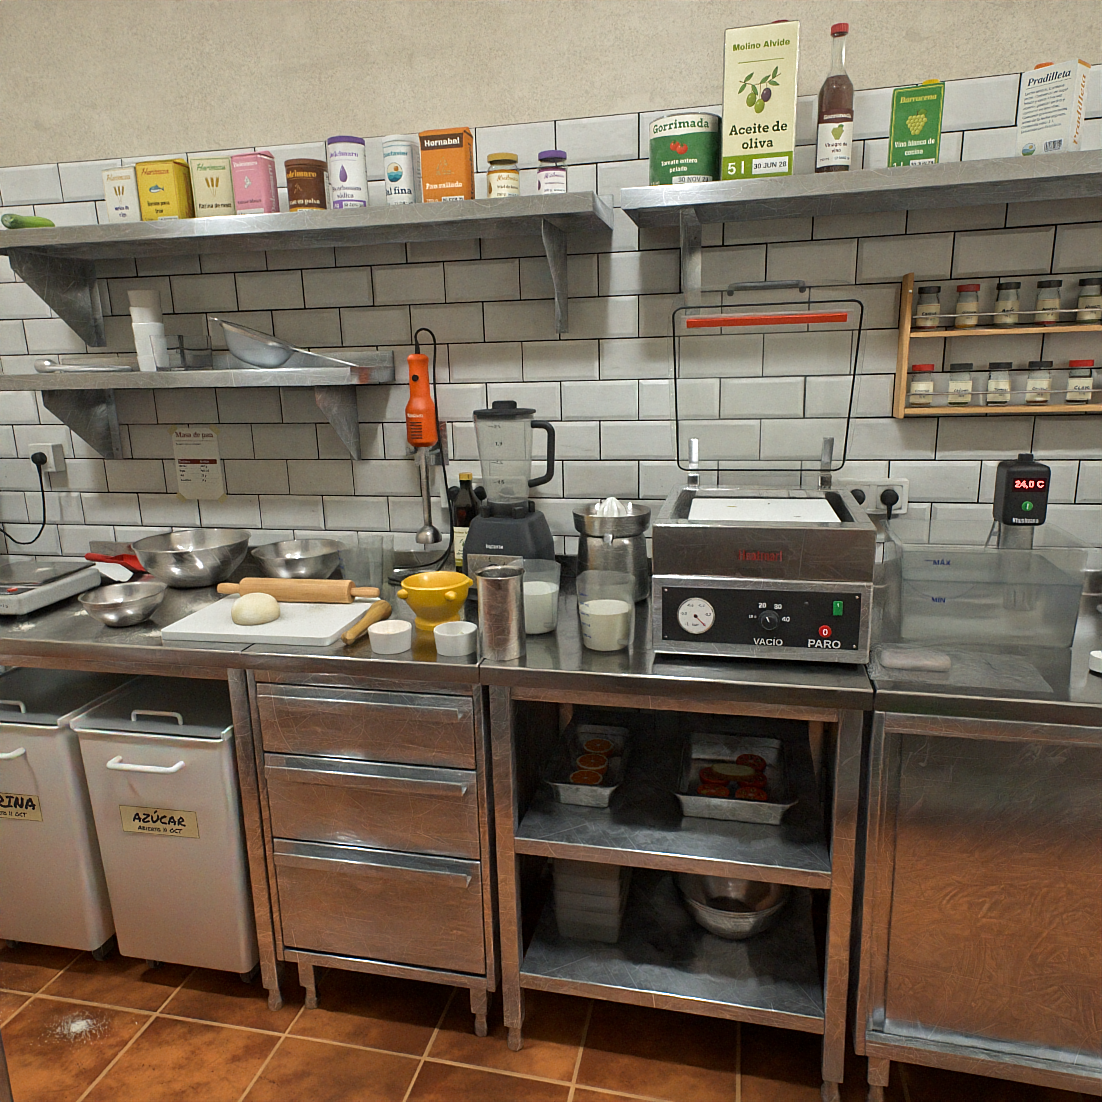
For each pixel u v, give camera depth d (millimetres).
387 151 1975
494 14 2021
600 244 2076
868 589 1519
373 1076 1797
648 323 2092
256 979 2086
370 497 2376
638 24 1955
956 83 1836
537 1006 1972
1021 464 1757
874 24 1851
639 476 2189
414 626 1883
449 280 2181
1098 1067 1556
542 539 2044
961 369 1899
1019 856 1501
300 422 2373
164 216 2110
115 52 2257
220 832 1895
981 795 1492
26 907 2091
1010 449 1971
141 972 2125
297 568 2168
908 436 2015
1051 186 1834
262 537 2482
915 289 1941
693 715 2300
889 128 1762
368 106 2137
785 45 1698
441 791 1693
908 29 1839
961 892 1540
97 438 2463
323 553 2372
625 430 2165
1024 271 1885
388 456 2333
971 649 1650
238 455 2439
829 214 1942
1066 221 1848
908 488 2003
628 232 2055
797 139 1927
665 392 2121
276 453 2409
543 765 2210
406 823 1768
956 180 1613
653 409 2137
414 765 1737
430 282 2194
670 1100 1721
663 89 1973
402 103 2116
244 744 1827
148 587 2047
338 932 1874
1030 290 1890
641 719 2264
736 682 1522
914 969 1595
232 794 1880
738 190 1702
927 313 1888
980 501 2014
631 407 2149
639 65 1974
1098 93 1783
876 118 1882
